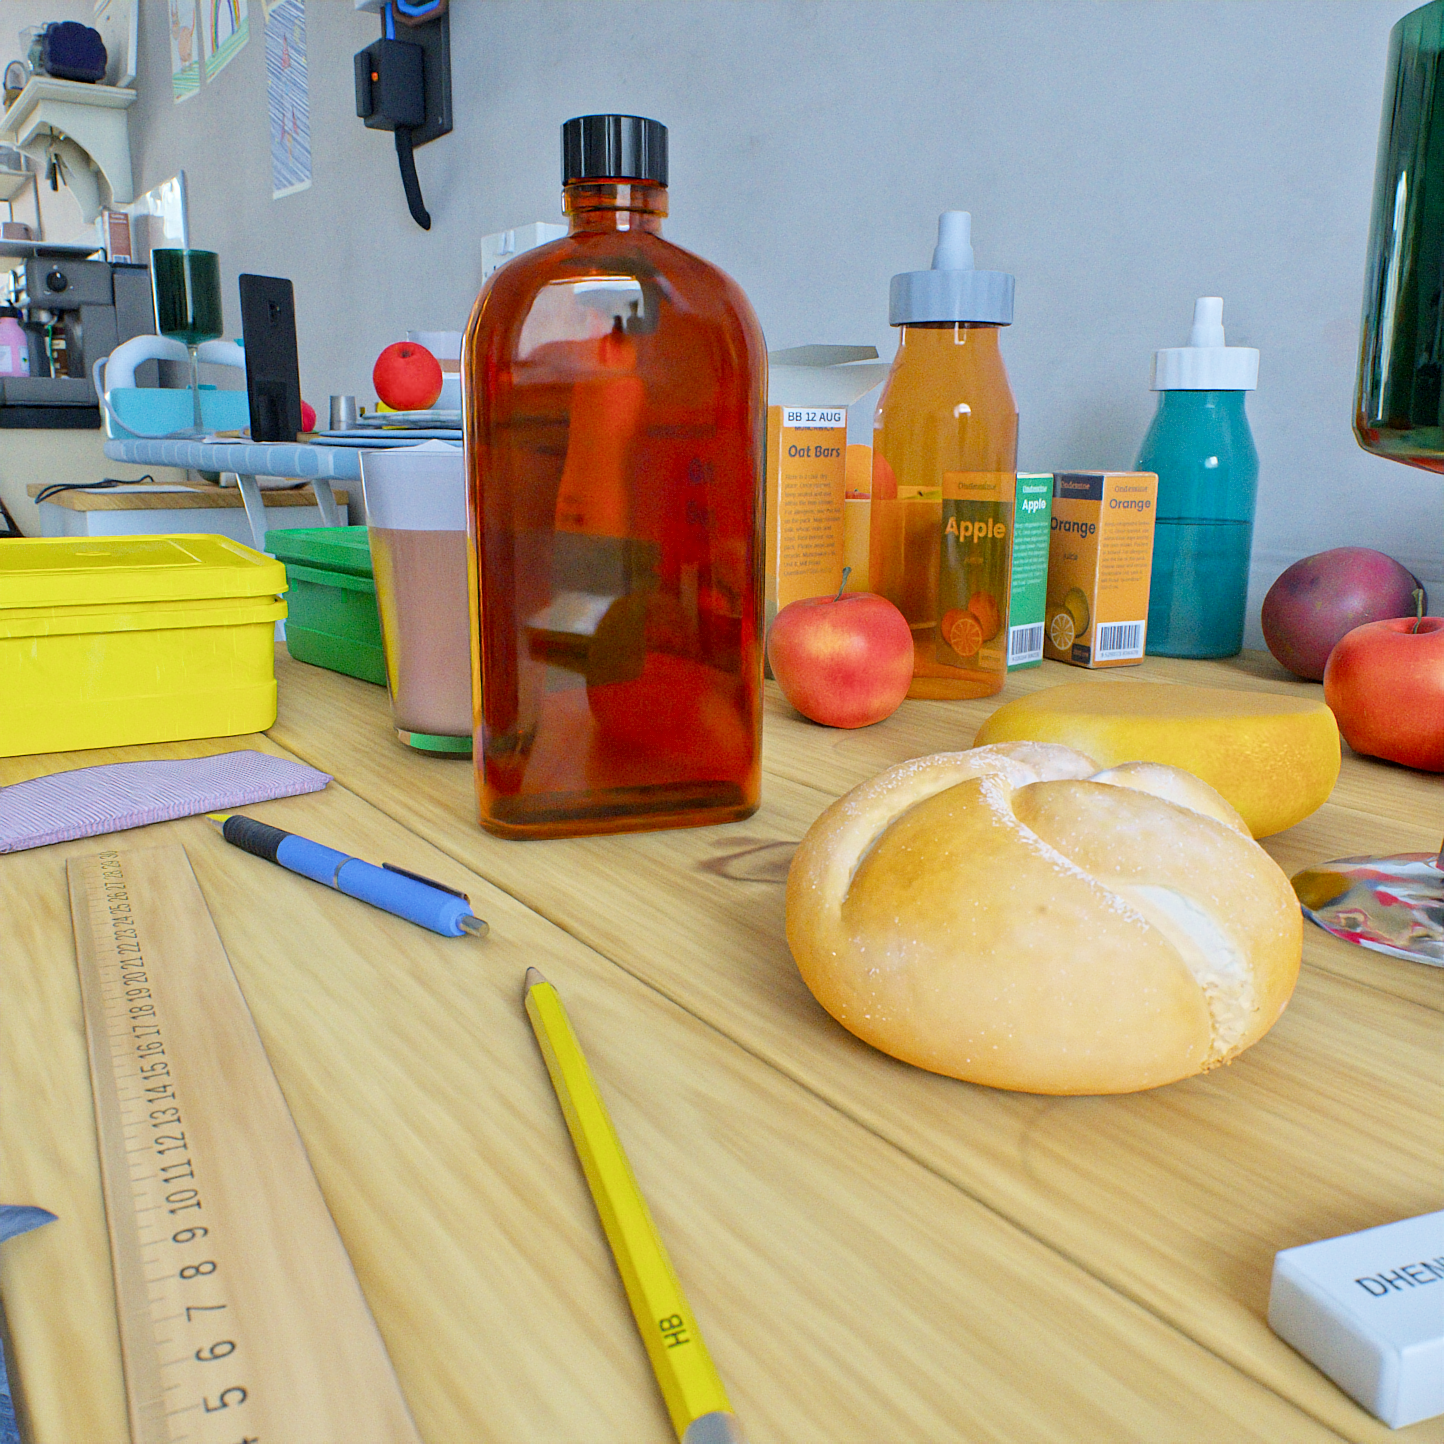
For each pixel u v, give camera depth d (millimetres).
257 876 380
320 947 328
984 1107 253
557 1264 204
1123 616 724
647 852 404
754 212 1185
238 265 2498
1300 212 765
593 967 317
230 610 532
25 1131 242
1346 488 762
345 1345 182
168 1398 171
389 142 1842
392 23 1692
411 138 1726
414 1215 217
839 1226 215
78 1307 194
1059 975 235
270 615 543
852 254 1084
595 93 1382
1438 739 490
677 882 378
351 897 364
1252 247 792
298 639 721
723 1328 190
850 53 1059
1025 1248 209
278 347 1311
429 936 336
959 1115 250
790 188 1140
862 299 1081
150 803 427
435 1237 211
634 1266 193
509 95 1538
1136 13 839
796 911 276
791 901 281
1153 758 381
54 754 519
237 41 2344
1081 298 900
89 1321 191
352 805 452
